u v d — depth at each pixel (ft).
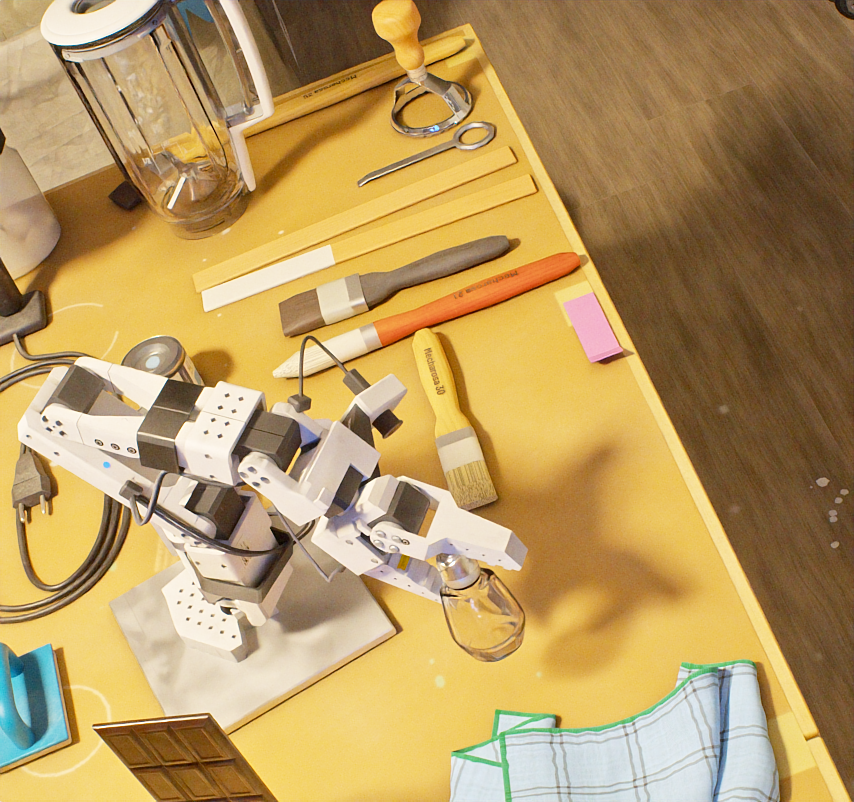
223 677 3.798
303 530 3.823
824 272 7.838
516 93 9.529
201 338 4.666
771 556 6.867
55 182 8.014
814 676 6.429
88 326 4.868
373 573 3.452
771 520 6.987
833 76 8.780
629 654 3.536
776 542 6.905
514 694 3.561
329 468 3.290
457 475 3.956
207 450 3.227
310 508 3.259
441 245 4.610
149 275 4.938
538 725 3.448
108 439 3.325
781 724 3.310
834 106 8.614
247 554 3.556
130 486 3.435
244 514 3.590
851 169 8.253
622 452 3.913
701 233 8.275
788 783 3.219
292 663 3.764
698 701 3.324
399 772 3.520
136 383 3.375
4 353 4.913
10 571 4.290
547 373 4.158
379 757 3.561
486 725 3.531
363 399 3.430
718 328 7.810
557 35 9.798
